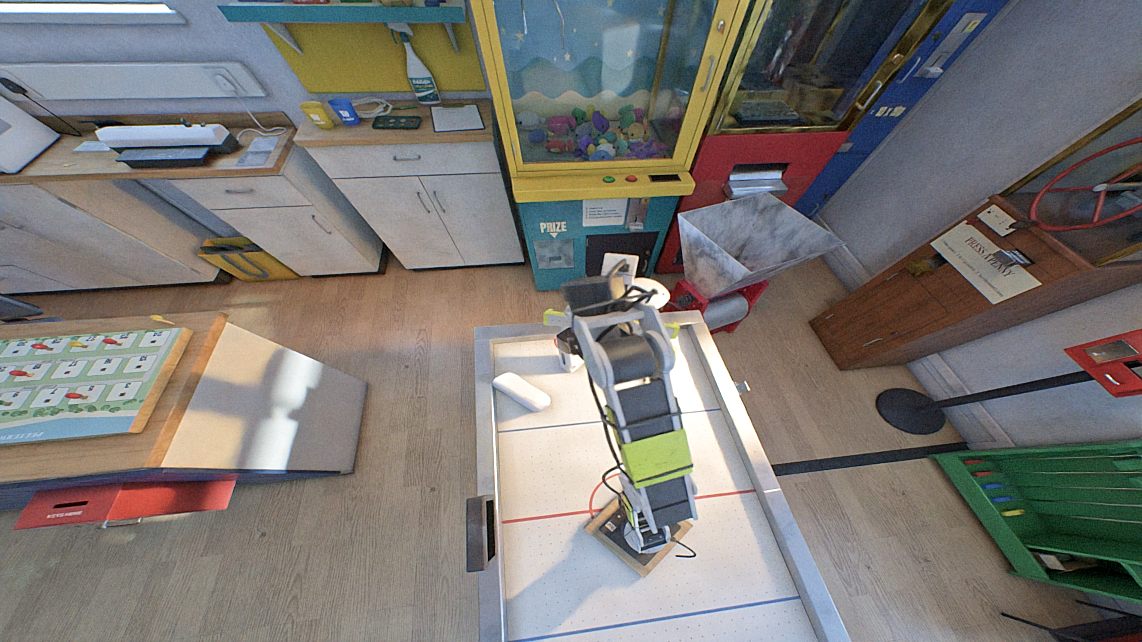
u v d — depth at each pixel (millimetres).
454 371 1724
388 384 1674
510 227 1754
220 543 1300
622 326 307
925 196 1609
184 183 1322
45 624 1160
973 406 1544
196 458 866
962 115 1424
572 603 633
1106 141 1083
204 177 1307
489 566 631
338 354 1755
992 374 1471
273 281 2003
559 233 1541
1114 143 1069
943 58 1280
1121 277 994
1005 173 1325
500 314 1925
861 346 1643
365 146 1269
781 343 1879
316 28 1154
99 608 1187
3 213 1358
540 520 705
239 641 1152
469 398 1648
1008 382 1422
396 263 2112
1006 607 1269
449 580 1261
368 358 1748
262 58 1222
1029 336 1335
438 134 1255
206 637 1155
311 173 1516
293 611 1199
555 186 1212
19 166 1213
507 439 793
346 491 1411
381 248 2058
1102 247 949
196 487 1026
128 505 867
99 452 773
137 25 1106
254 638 1158
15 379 832
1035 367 1333
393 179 1414
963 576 1318
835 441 1590
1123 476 1154
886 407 1662
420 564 1284
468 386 1682
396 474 1453
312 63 1244
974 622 1242
